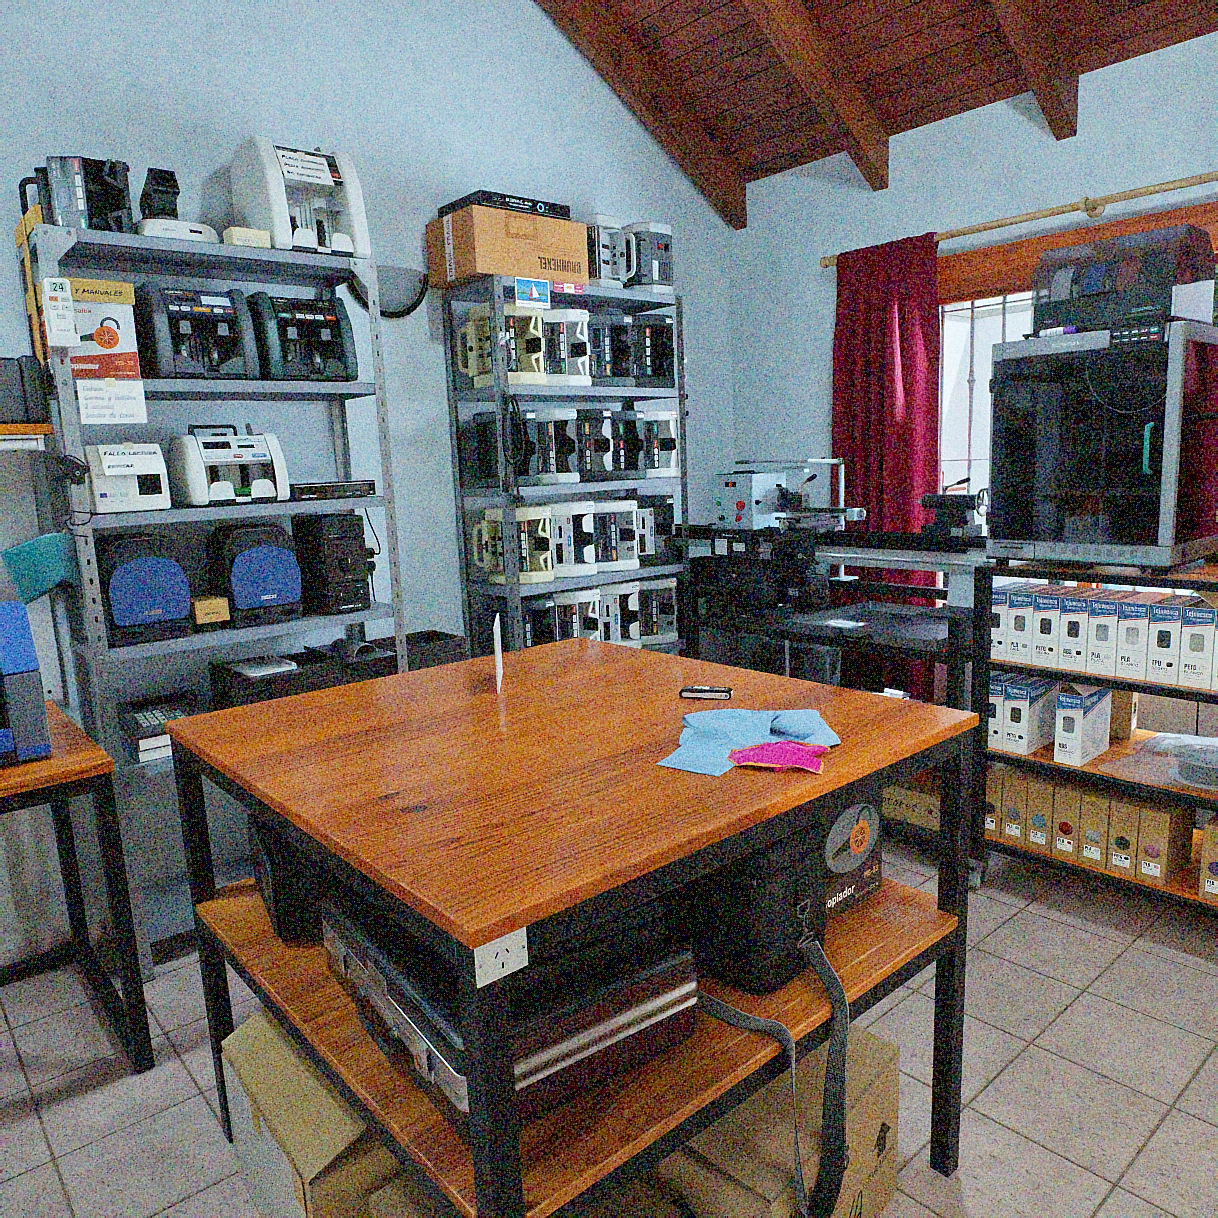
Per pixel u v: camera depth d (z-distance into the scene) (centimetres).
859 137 340.2
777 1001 139.4
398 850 112.3
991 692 275.1
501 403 306.5
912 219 349.8
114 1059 217.7
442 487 334.1
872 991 145.9
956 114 330.7
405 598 328.8
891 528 362.4
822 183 377.6
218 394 277.9
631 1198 139.2
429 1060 116.3
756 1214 133.8
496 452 317.0
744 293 416.8
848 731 151.8
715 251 413.6
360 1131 143.6
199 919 179.3
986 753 274.1
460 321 331.9
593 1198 108.6
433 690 191.6
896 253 345.6
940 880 164.1
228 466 264.5
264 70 278.2
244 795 145.0
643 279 347.8
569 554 338.5
